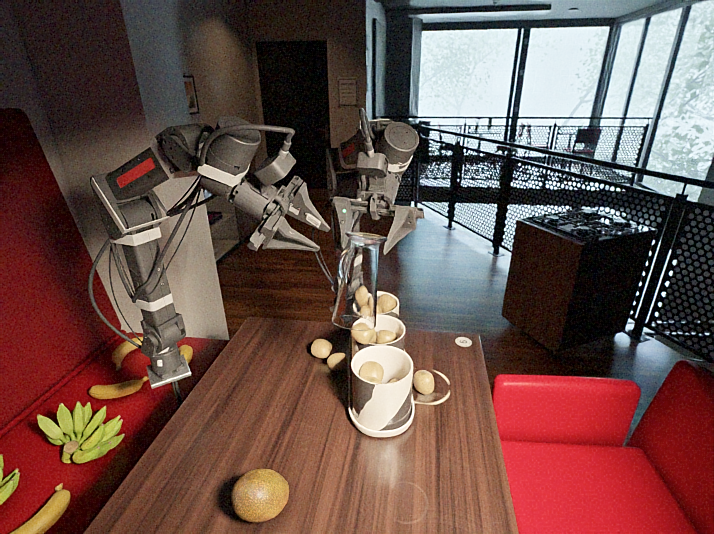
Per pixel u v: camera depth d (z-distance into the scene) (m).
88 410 1.174
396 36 6.666
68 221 1.486
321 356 0.971
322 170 5.935
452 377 0.921
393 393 0.731
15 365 1.265
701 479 0.817
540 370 2.543
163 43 1.560
